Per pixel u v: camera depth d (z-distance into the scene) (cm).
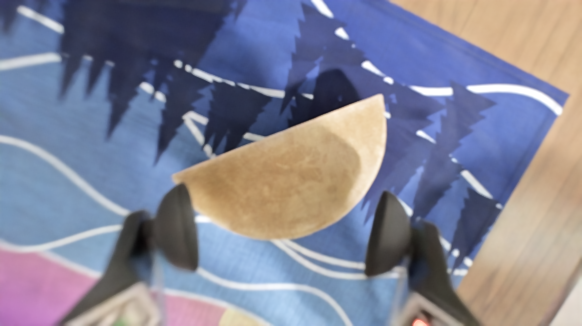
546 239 16.5
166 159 15.3
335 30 14.3
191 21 14.1
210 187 12.7
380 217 11.0
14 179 15.3
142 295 6.3
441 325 6.0
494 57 14.7
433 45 14.6
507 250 16.6
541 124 15.3
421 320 6.4
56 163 15.2
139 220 8.1
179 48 14.3
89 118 14.8
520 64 14.9
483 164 15.6
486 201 16.0
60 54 14.3
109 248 16.0
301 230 13.2
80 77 14.5
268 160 12.4
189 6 14.0
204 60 14.5
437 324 6.1
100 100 14.7
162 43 14.3
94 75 14.5
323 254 16.3
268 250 16.2
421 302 6.2
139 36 14.2
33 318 16.6
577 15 14.5
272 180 12.6
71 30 14.1
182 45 14.3
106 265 6.4
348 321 17.1
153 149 15.2
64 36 14.1
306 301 16.8
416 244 8.4
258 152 12.3
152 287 16.5
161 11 14.0
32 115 14.7
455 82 14.9
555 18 14.5
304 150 12.3
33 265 16.1
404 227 7.9
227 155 12.4
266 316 16.9
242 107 14.9
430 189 15.8
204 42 14.3
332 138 12.2
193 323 16.9
